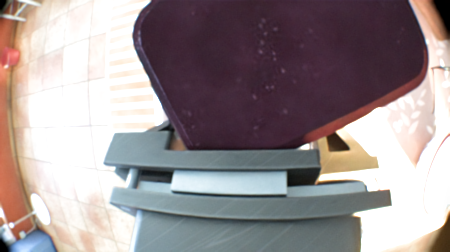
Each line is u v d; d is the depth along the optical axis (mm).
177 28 74
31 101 1542
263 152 76
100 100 1384
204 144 83
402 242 1144
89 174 1486
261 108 74
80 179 1514
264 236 62
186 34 73
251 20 67
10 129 1621
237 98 75
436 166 405
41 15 1423
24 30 1492
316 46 64
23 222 1598
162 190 84
